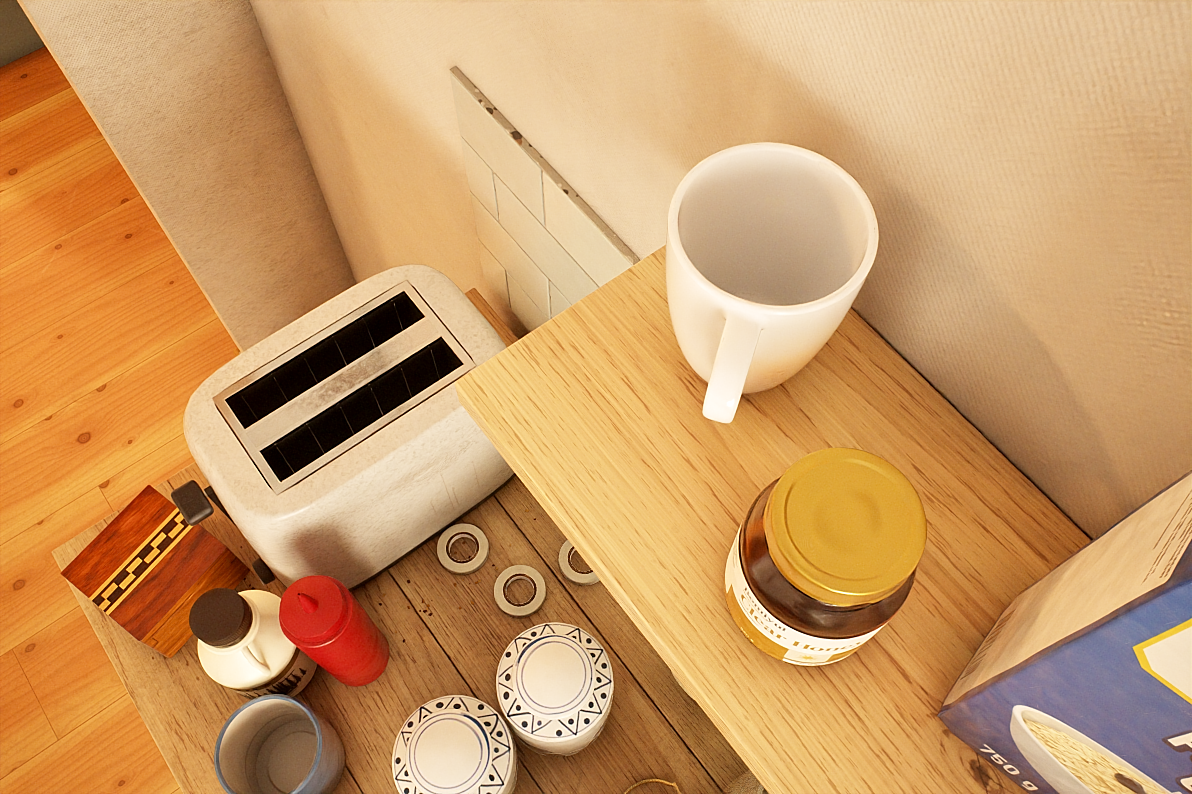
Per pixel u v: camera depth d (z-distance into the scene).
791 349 0.431
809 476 0.378
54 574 1.831
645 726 0.867
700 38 0.502
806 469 0.378
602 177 0.693
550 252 0.844
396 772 0.743
